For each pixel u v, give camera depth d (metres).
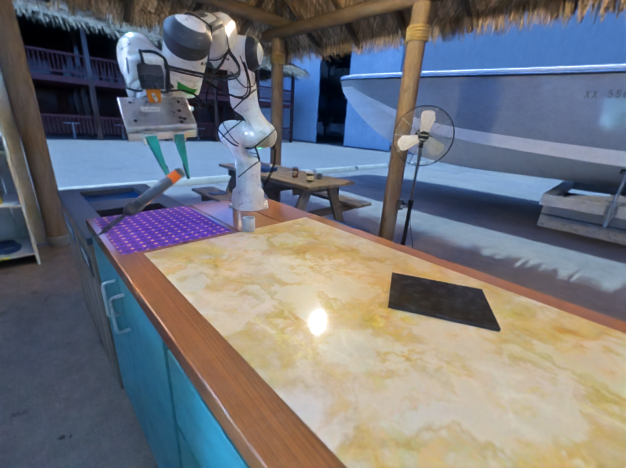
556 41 13.157
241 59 0.986
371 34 3.825
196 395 0.516
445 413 0.422
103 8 3.289
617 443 0.395
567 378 0.499
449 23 3.149
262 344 0.532
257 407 0.416
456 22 3.111
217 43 0.806
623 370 0.525
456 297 0.708
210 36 0.669
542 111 3.788
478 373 0.498
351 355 0.519
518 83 3.887
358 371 0.486
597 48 12.312
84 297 2.016
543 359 0.539
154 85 0.572
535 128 3.887
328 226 1.191
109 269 0.949
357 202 3.635
